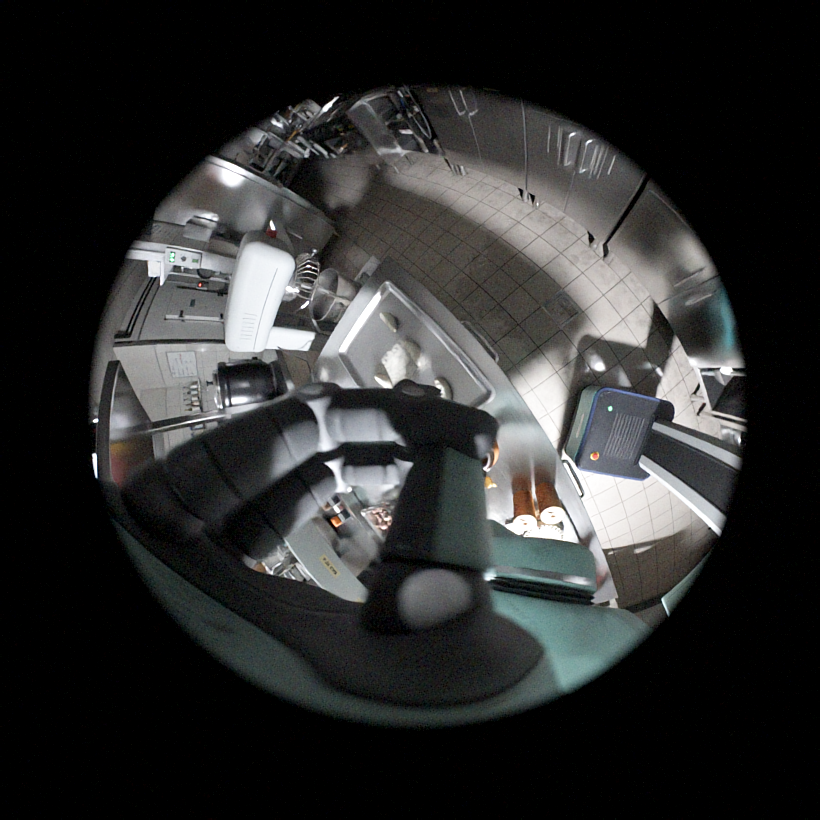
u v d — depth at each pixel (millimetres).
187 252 382
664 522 473
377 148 650
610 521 739
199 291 1612
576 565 50
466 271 999
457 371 345
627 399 515
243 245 236
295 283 424
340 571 363
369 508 477
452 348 336
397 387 70
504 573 65
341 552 816
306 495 54
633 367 610
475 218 856
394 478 74
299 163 1762
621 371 657
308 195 1744
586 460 652
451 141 438
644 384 583
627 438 529
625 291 537
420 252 1115
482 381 314
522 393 995
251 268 275
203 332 1612
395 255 1219
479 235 885
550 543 65
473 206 830
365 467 71
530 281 825
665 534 448
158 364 1068
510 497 331
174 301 1163
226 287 2235
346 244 1459
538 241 722
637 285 480
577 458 677
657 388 534
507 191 679
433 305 342
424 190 942
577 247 613
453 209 901
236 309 333
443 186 864
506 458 325
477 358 322
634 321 552
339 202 1412
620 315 595
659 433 389
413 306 349
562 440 905
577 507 258
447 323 336
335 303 568
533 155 284
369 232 1293
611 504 741
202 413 316
